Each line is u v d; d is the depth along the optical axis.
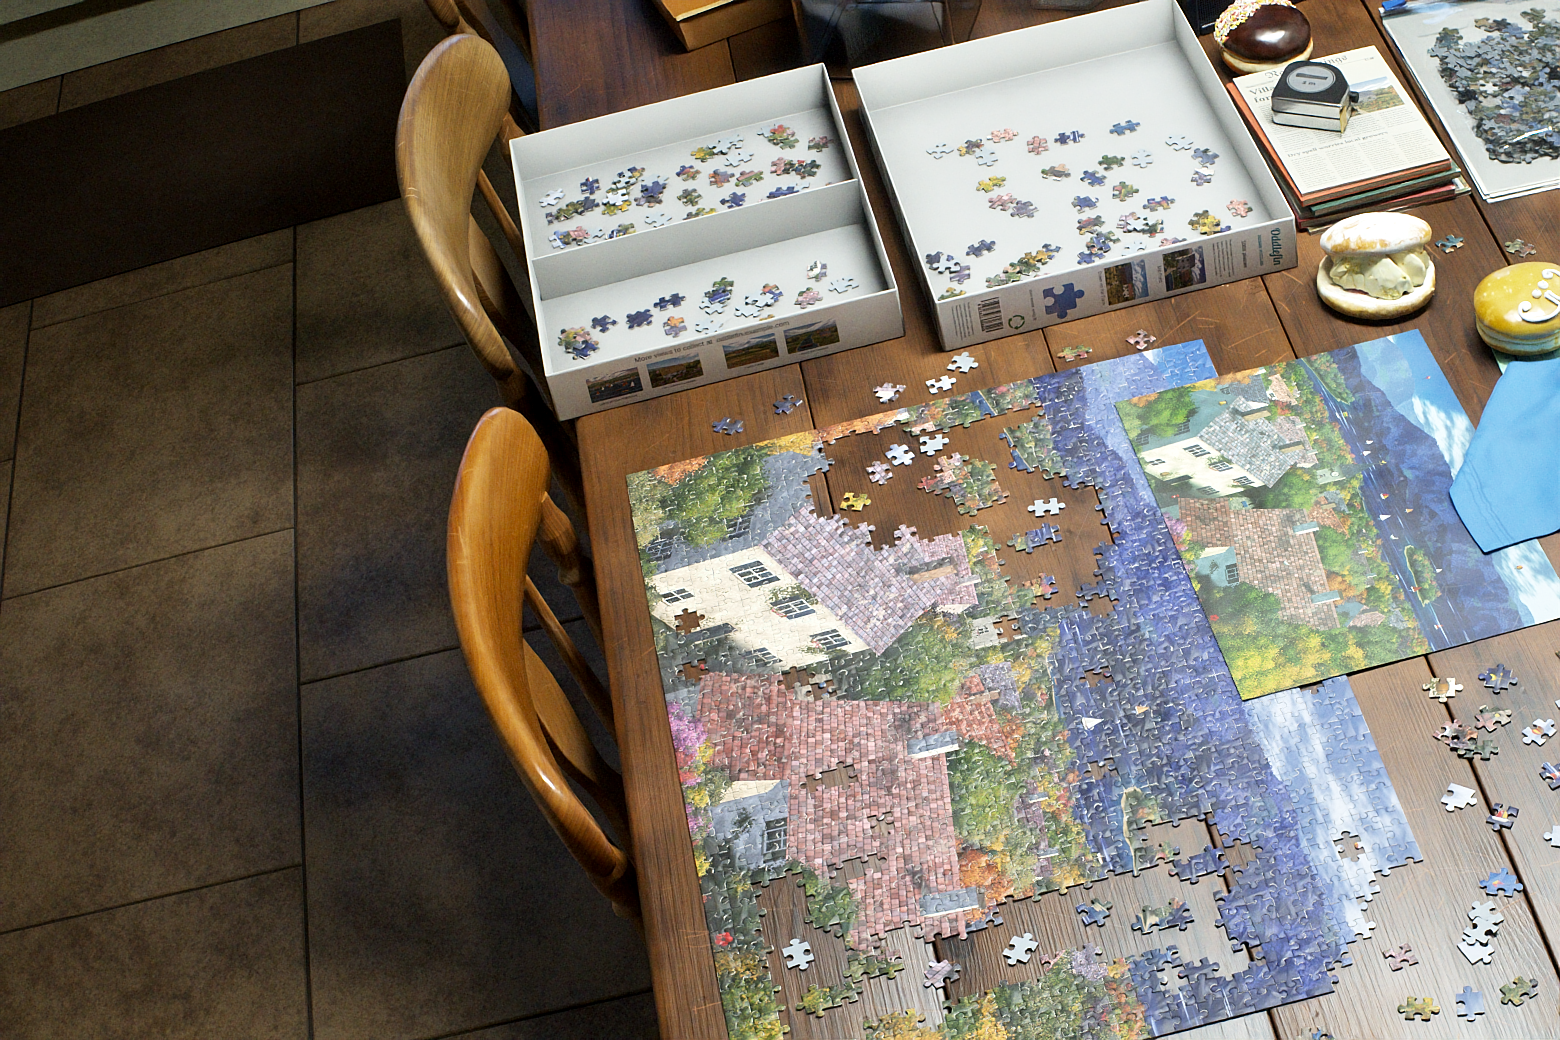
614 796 2.353
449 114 2.681
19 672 3.469
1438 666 2.136
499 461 2.320
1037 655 2.188
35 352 3.938
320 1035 3.011
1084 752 2.114
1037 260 2.521
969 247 2.545
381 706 3.349
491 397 3.727
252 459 3.701
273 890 3.164
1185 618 2.198
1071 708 2.146
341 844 3.202
